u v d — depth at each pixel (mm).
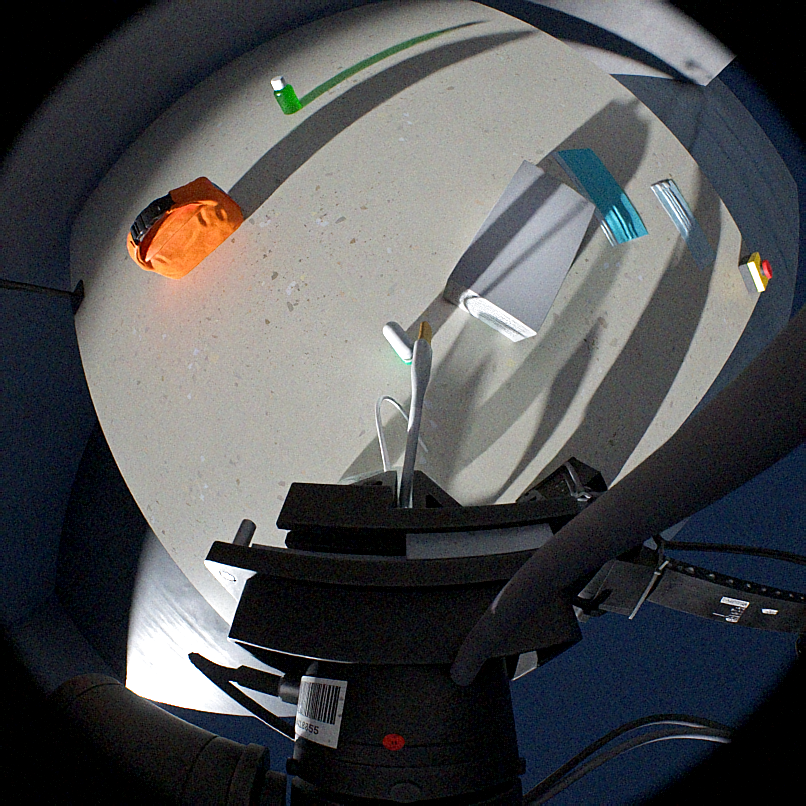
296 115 323
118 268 350
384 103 318
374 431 350
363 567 61
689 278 318
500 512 76
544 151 316
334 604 55
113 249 348
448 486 352
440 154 324
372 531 73
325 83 316
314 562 62
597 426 341
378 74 312
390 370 345
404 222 333
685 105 842
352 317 343
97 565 1319
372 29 295
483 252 263
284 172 332
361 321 343
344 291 341
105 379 364
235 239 341
